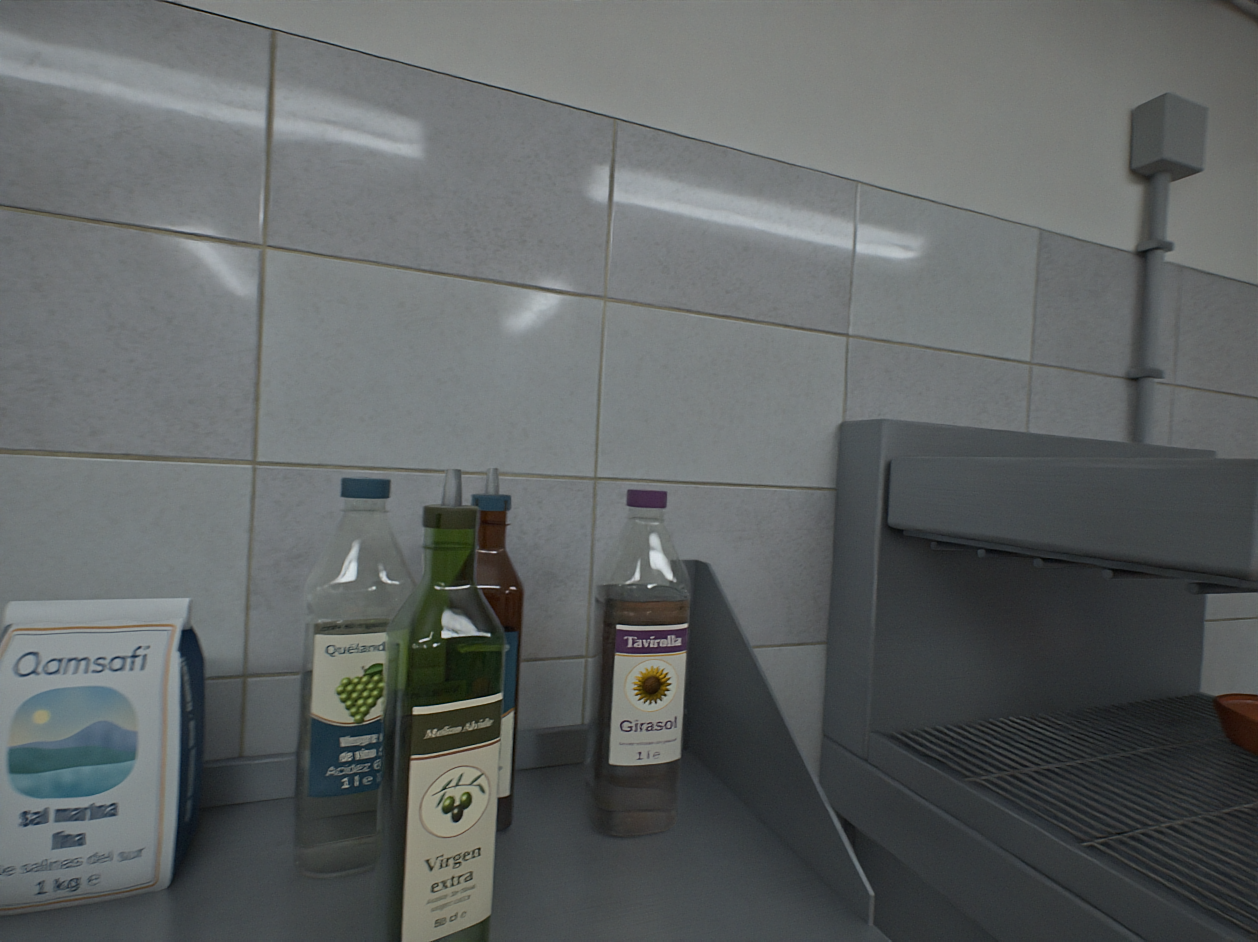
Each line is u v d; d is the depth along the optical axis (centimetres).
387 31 55.8
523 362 61.0
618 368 64.4
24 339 47.7
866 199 74.5
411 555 57.9
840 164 73.1
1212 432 99.4
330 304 54.9
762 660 71.6
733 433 69.3
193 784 45.5
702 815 54.5
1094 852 52.2
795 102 70.7
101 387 49.4
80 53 48.3
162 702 41.4
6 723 38.5
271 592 54.0
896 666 68.7
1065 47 85.3
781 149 70.3
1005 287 82.8
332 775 43.2
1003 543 54.5
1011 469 53.6
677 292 66.4
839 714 71.5
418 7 56.6
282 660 54.5
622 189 63.9
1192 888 44.1
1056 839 48.8
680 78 65.7
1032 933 49.8
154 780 41.2
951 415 80.3
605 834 51.0
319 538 55.2
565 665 63.4
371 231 55.9
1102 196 88.8
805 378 72.4
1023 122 83.0
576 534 63.4
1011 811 52.5
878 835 65.2
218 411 52.3
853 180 74.0
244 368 52.8
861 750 68.0
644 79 64.4
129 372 50.0
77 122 48.4
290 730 54.9
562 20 61.2
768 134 69.6
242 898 41.5
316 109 54.0
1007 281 82.9
